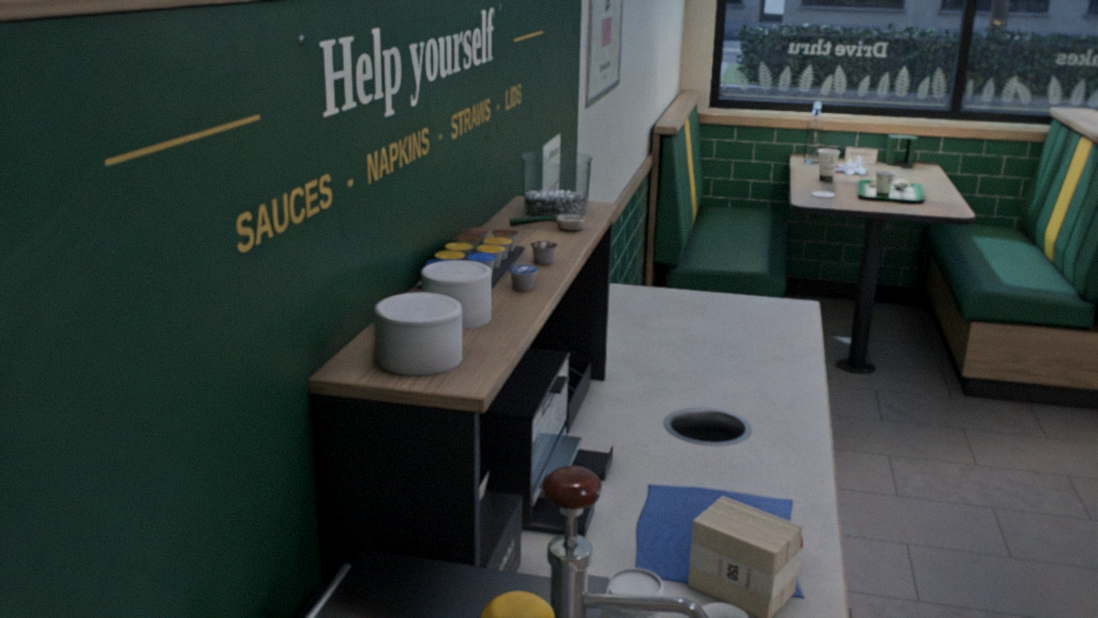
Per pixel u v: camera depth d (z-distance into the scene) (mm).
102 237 716
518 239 1614
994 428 3881
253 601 997
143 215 761
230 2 849
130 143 738
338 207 1109
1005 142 4896
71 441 704
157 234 781
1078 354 3976
